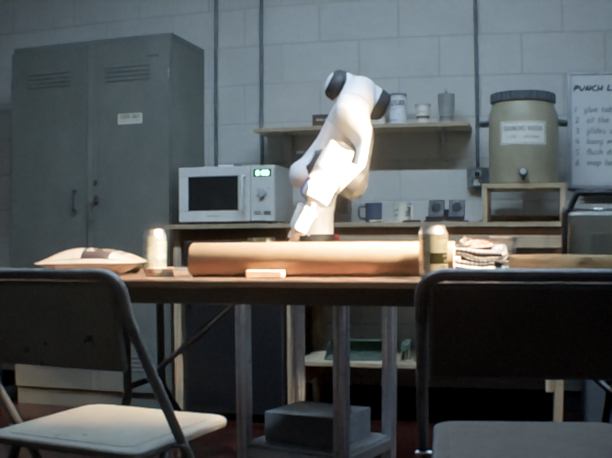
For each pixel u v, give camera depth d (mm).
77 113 4343
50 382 4469
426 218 4091
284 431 3015
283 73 4535
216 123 4619
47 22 4869
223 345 4096
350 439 2996
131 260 2287
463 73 4303
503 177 3862
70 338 1611
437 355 1477
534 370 1459
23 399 4543
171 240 4274
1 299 1653
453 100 4189
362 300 2074
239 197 4068
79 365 1620
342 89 2800
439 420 4104
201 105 4612
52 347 1634
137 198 4284
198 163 4588
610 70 4120
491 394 4358
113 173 4309
